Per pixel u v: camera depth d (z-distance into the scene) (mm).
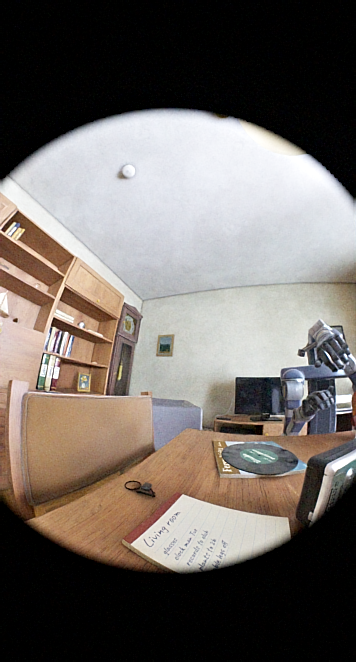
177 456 288
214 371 2076
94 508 109
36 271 1037
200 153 694
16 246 732
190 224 1379
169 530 90
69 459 192
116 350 1928
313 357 727
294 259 1516
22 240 922
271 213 1064
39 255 1134
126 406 358
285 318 1865
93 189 987
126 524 96
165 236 1561
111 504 123
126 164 796
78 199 1062
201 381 2106
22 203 834
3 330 691
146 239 1616
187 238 1563
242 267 1878
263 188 858
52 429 184
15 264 909
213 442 364
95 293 1472
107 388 1790
